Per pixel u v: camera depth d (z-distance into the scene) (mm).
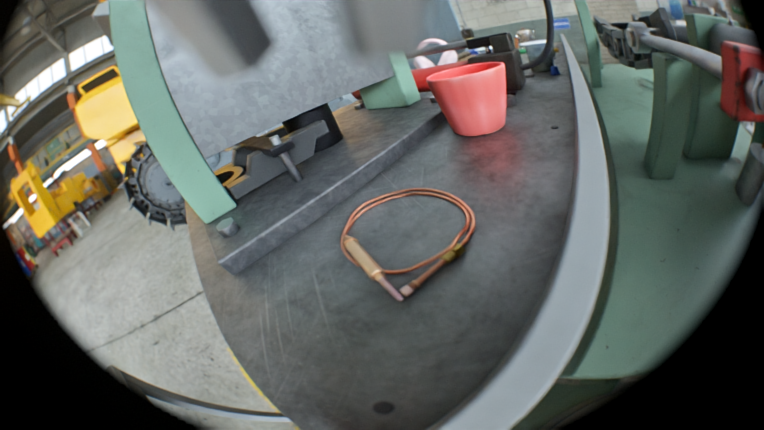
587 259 50
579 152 108
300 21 300
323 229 203
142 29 150
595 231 59
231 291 134
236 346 77
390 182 256
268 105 276
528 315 72
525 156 217
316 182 254
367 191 251
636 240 135
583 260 51
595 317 95
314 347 82
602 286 130
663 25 160
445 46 499
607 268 145
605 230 57
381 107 511
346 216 216
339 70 352
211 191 220
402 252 152
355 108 593
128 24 135
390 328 91
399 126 361
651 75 491
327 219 218
